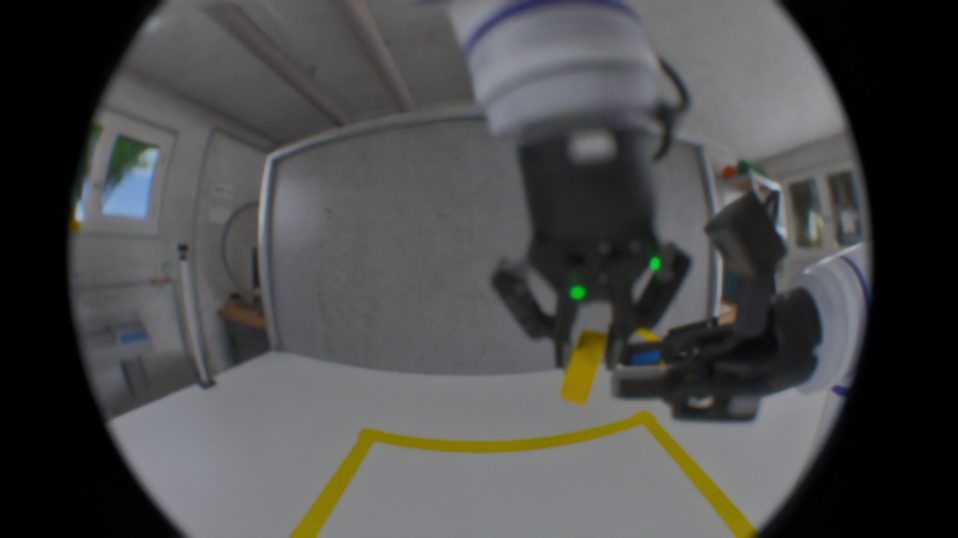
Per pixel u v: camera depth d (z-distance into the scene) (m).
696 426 0.223
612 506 0.148
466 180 0.653
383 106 1.369
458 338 0.658
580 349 0.148
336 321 0.683
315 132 1.442
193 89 0.393
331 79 0.955
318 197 0.685
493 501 0.211
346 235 0.677
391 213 0.667
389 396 0.524
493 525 0.163
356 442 0.328
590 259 0.118
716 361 0.077
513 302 0.144
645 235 0.102
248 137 1.120
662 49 0.594
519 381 0.601
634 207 0.079
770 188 0.864
